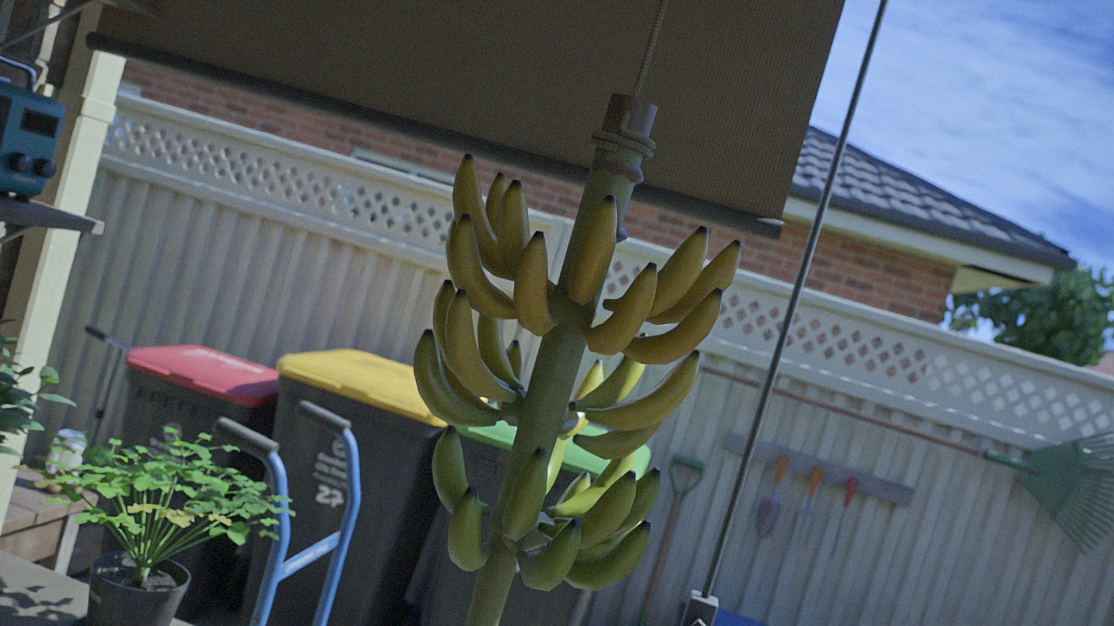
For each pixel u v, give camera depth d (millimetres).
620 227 964
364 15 1428
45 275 1562
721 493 3721
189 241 4153
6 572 1427
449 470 892
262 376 3386
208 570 3371
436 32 1408
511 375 1036
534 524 885
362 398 3071
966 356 3573
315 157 4008
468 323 905
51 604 1372
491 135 1393
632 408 987
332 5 1437
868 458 3647
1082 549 3425
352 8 1432
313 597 3175
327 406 3116
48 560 2124
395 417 3063
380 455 3095
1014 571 3531
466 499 858
